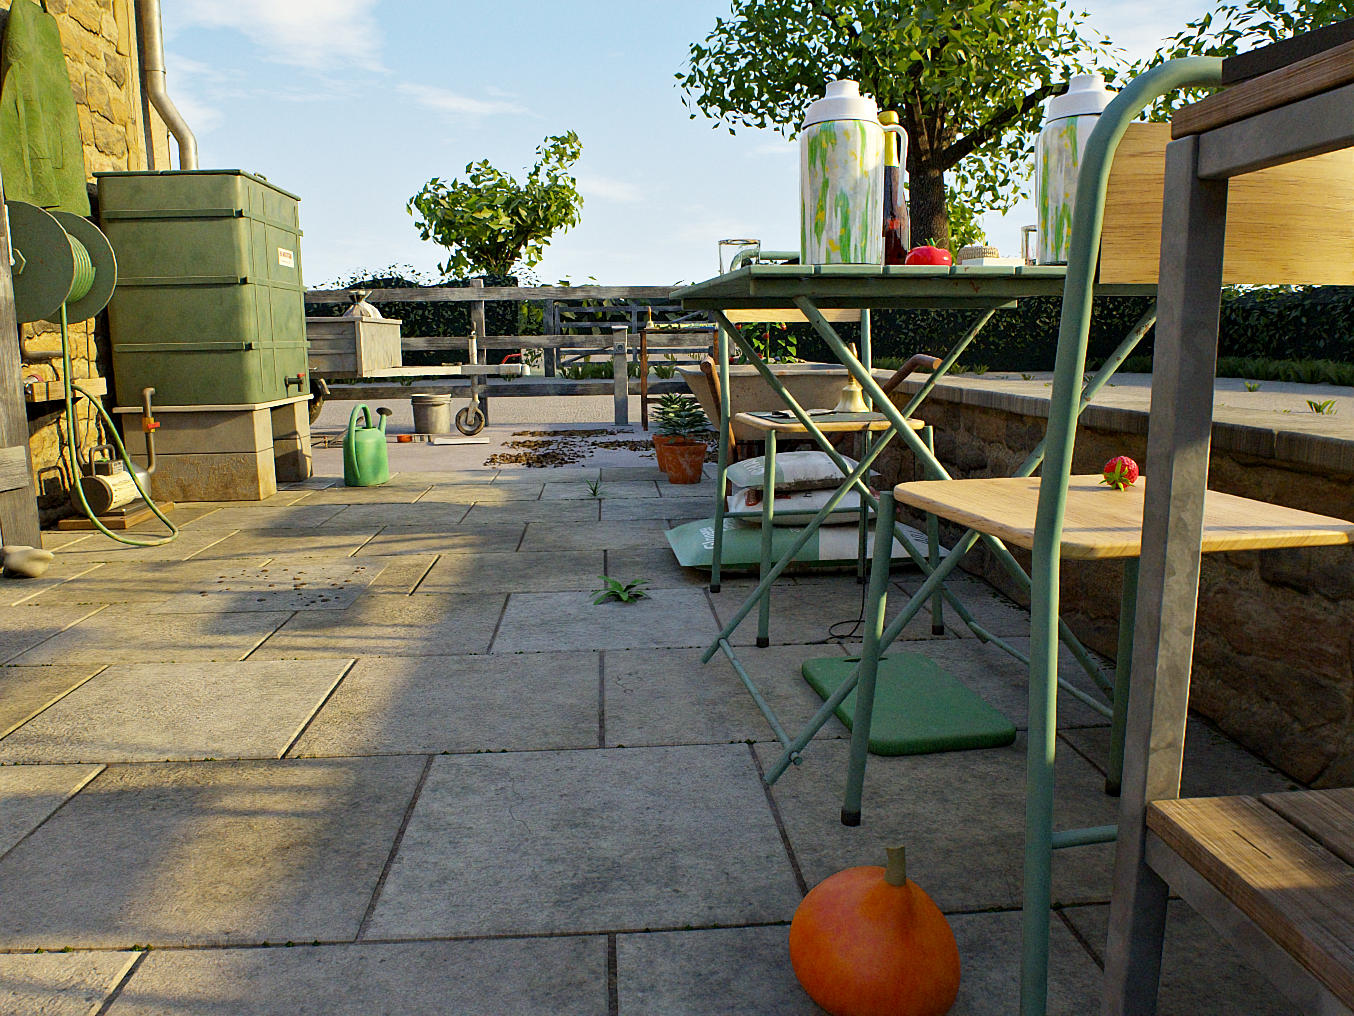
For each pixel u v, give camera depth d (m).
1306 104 0.511
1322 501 1.318
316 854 1.200
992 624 2.136
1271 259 0.739
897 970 0.852
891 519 1.160
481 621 2.211
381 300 7.117
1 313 2.691
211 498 3.946
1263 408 8.429
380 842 1.229
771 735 1.554
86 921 1.053
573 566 2.738
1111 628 1.893
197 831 1.256
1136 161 0.721
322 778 1.413
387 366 6.552
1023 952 0.822
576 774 1.422
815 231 1.302
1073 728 1.572
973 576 2.591
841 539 2.582
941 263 1.594
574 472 4.703
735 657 1.769
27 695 1.755
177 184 3.714
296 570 2.717
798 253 2.325
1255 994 0.910
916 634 2.071
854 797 1.248
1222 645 1.548
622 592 2.364
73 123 3.477
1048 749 0.806
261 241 3.958
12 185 3.186
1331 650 1.309
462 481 4.444
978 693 1.721
